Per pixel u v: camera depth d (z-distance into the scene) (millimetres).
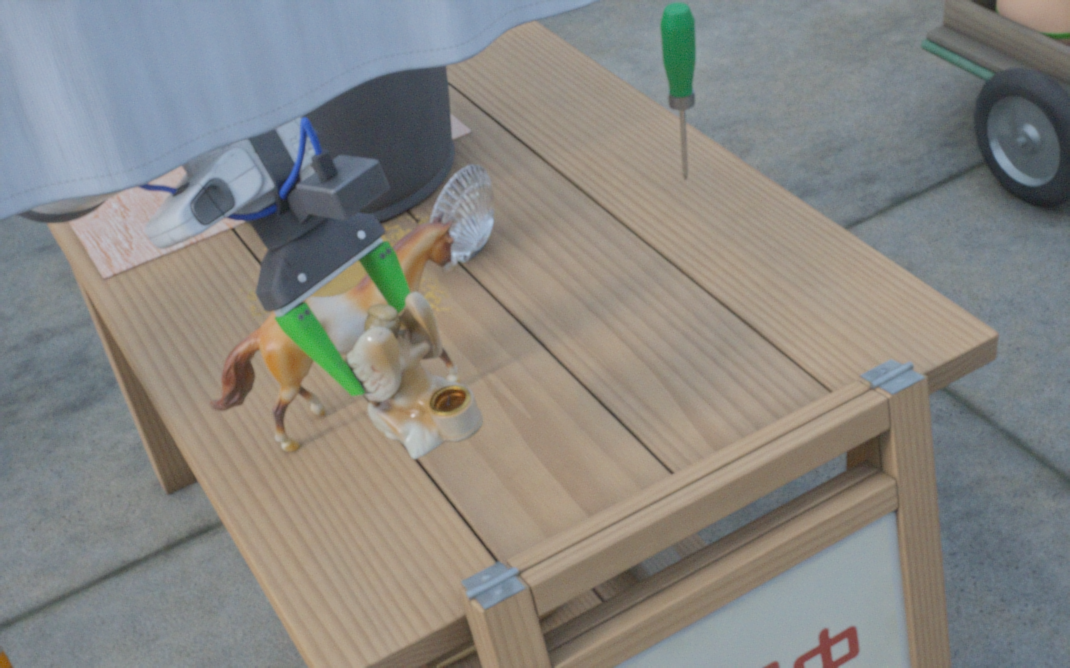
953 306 1217
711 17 3290
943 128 2810
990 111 2554
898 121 2849
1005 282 2417
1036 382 2218
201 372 1272
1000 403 2192
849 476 1144
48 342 2616
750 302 1254
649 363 1207
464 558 1060
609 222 1376
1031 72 2444
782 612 1131
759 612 1118
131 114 600
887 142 2795
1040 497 2034
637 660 1072
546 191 1432
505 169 1474
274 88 633
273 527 1109
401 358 1001
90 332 2625
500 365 1229
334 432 1187
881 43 3101
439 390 1033
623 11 3368
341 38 649
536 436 1154
